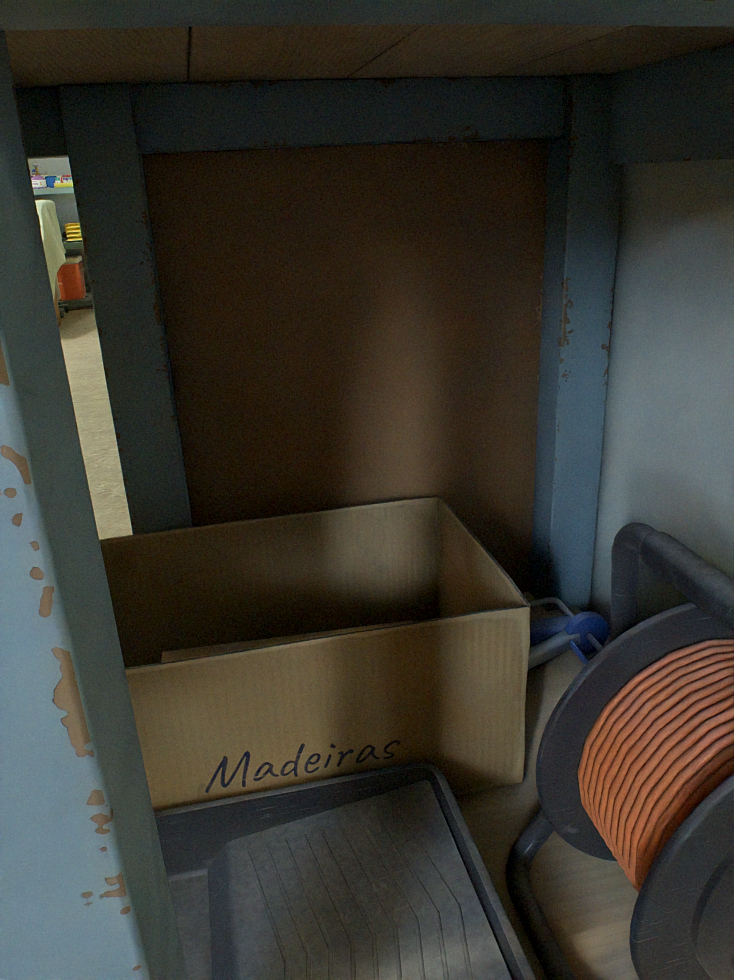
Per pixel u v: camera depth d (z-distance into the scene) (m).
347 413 0.911
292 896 0.583
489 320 0.908
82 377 3.305
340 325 0.871
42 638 0.172
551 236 0.870
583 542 0.989
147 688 0.599
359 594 0.913
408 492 0.968
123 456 0.816
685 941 0.433
